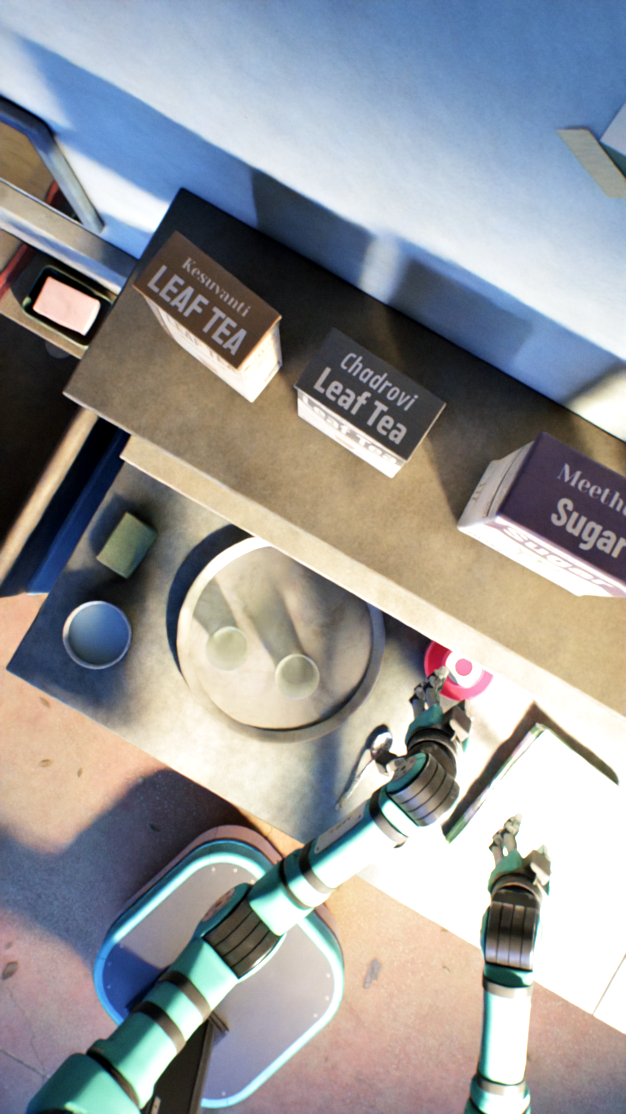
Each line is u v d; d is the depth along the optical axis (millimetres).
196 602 1537
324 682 1533
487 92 460
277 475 849
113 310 854
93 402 851
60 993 2365
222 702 1533
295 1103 2356
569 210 523
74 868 2373
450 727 1262
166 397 851
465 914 1526
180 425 851
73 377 852
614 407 782
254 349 702
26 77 810
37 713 2384
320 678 1533
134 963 2107
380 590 1164
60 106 833
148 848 2374
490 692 1536
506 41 416
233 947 1241
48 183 1044
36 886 2372
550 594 845
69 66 731
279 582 1538
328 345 701
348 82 523
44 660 1540
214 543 1544
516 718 1535
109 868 2373
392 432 699
